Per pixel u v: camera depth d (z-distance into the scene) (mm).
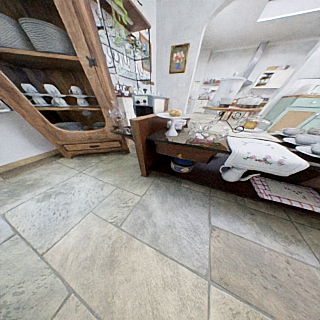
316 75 1509
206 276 367
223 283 353
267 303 320
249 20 2515
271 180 659
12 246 426
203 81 4845
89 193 675
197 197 669
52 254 408
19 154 901
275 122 1774
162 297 325
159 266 386
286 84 1680
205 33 3037
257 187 605
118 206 599
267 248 443
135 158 1098
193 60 1899
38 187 709
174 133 565
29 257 398
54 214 548
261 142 480
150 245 442
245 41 3372
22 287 335
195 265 391
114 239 457
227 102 472
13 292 326
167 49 1928
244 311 307
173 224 519
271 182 628
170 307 310
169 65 2089
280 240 470
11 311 297
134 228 498
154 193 690
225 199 662
